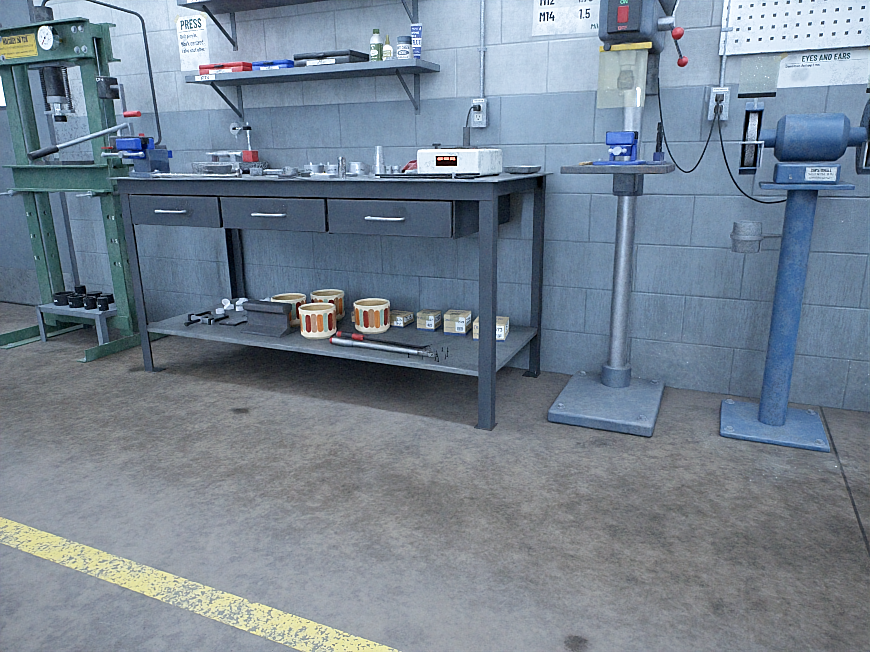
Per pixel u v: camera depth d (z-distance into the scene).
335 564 1.590
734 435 2.245
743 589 1.481
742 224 2.148
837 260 2.372
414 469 2.061
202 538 1.705
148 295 3.897
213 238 3.574
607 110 2.567
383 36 2.873
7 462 2.144
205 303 3.722
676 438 2.258
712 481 1.963
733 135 2.408
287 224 2.462
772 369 2.261
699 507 1.822
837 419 2.399
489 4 2.650
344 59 2.749
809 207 2.092
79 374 3.003
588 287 2.778
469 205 2.308
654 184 2.565
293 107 3.154
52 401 2.675
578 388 2.606
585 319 2.820
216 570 1.573
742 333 2.570
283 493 1.926
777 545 1.643
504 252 2.895
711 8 2.335
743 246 2.162
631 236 2.465
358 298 3.279
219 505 1.864
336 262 3.279
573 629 1.364
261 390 2.769
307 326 2.714
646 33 2.001
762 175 2.402
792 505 1.826
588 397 2.510
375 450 2.197
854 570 1.542
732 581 1.509
